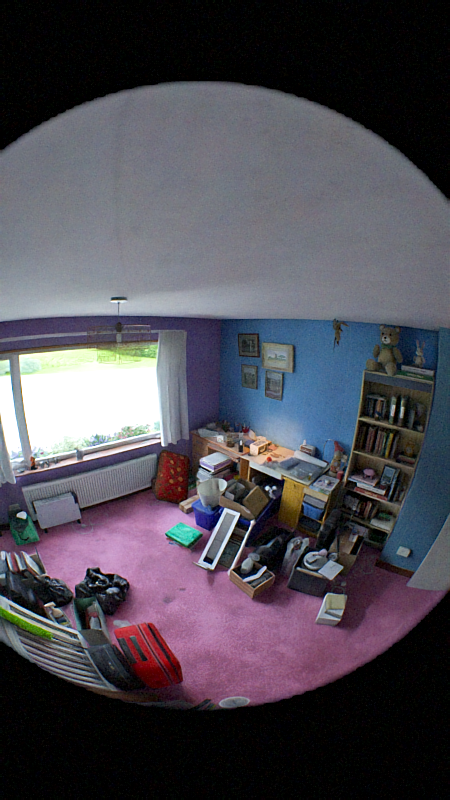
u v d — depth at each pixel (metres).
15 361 2.431
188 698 0.770
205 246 0.601
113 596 1.686
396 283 0.683
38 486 2.587
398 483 2.256
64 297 1.290
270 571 2.176
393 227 0.312
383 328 2.159
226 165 0.244
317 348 2.922
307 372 3.074
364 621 1.308
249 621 1.629
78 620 1.315
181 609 1.781
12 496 2.456
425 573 1.356
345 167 0.192
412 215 0.238
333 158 0.181
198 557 2.457
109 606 1.622
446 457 1.484
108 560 2.309
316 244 0.510
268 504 2.891
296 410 3.265
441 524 1.444
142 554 2.458
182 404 3.707
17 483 2.494
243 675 1.041
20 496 2.526
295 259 0.656
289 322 3.155
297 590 1.903
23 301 1.210
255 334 3.530
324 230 0.420
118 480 3.282
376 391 2.416
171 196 0.336
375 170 0.170
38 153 0.148
